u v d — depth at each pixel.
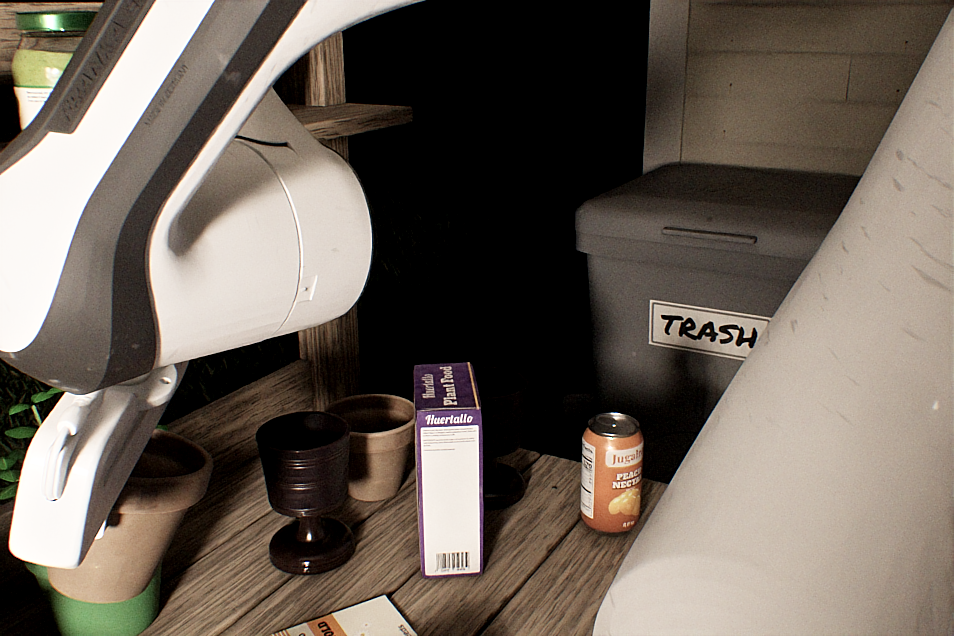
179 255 0.352
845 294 0.271
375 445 1.024
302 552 0.940
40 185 0.329
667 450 2.026
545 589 0.913
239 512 1.054
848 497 0.249
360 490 1.065
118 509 0.583
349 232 0.426
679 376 1.947
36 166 0.331
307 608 0.886
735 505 0.262
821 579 0.241
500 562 0.957
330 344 1.230
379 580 0.929
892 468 0.248
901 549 0.242
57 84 0.327
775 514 0.254
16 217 0.333
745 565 0.247
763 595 0.242
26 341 0.342
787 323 0.290
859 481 0.250
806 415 0.265
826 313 0.275
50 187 0.327
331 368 1.241
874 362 0.258
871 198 0.275
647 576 0.264
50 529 0.469
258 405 1.173
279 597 0.903
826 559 0.243
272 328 0.417
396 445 1.035
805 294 0.289
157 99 0.298
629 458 0.969
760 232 1.736
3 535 0.881
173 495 0.601
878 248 0.266
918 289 0.253
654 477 2.067
